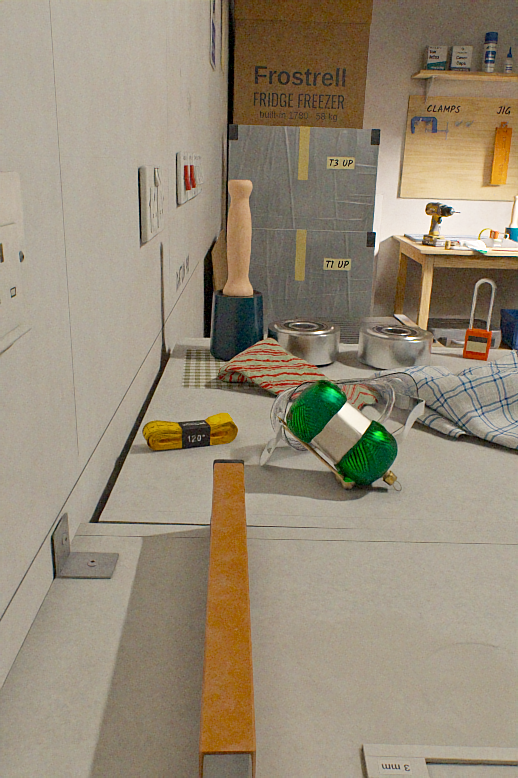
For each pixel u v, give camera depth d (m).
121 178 0.673
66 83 0.470
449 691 0.379
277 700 0.369
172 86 1.061
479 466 0.676
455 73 3.430
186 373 0.925
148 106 0.830
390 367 0.974
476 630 0.430
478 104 3.669
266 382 0.852
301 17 2.937
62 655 0.397
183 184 1.160
